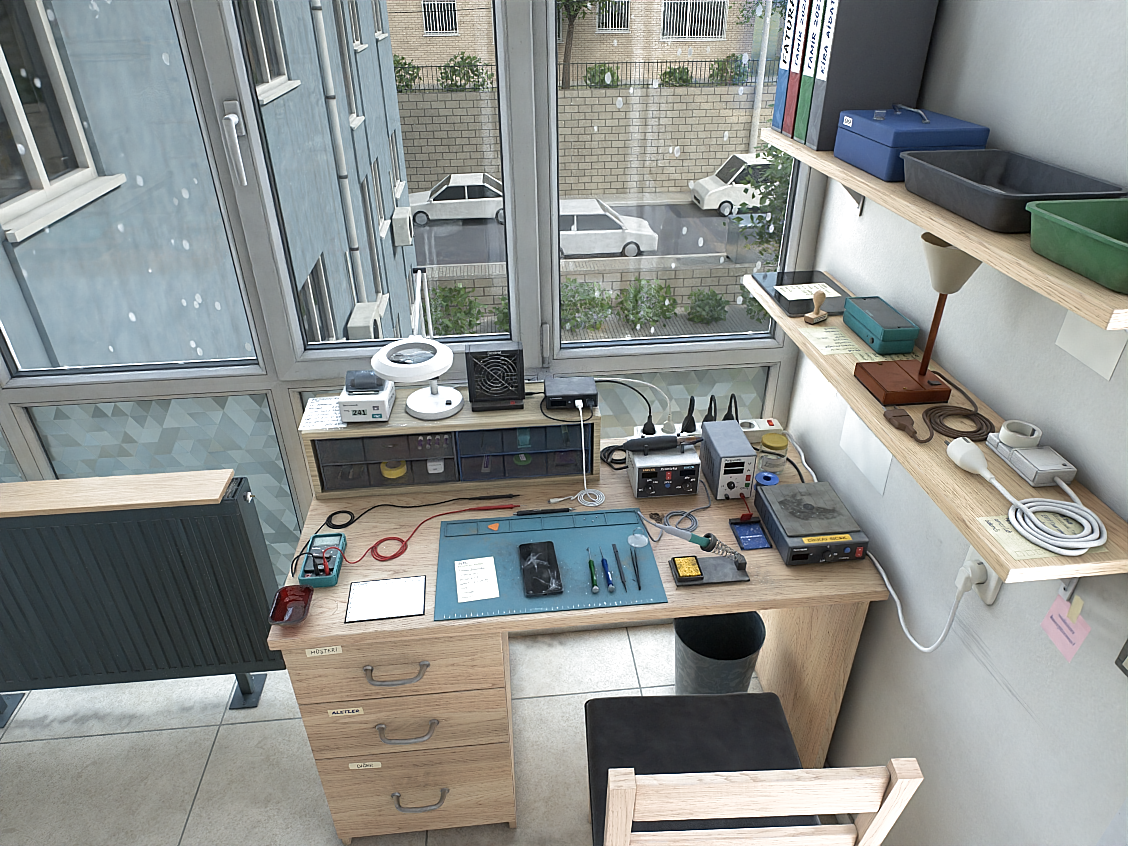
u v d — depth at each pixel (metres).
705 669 1.905
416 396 1.719
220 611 1.933
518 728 2.043
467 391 1.781
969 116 1.169
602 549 1.553
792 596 1.432
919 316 1.344
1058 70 0.979
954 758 1.314
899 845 1.528
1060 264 0.776
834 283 1.619
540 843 1.768
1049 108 1.000
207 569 1.851
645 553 1.541
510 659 2.253
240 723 2.064
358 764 1.585
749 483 1.673
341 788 1.623
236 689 2.158
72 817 1.830
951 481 0.990
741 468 1.651
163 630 1.940
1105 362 0.932
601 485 1.754
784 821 1.360
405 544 1.571
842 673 1.624
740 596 1.434
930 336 1.166
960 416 1.137
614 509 1.670
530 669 2.219
